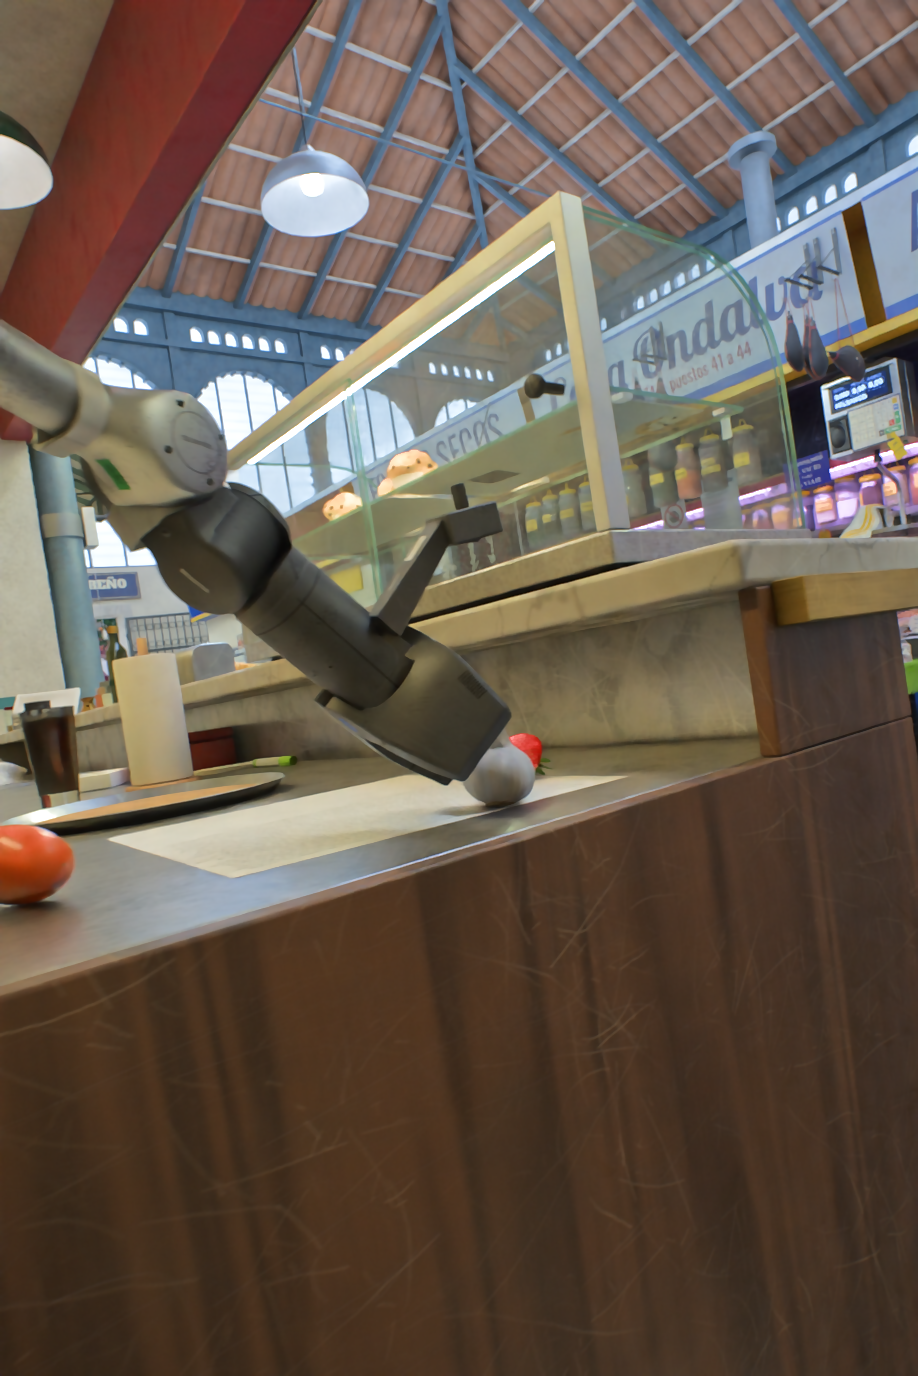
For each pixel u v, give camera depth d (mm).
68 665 3758
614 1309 533
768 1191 640
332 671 595
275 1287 400
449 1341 457
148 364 13216
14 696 3607
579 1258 519
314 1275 412
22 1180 339
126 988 369
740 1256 614
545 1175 507
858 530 4310
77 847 795
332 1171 422
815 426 5155
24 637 3653
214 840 702
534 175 13455
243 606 584
